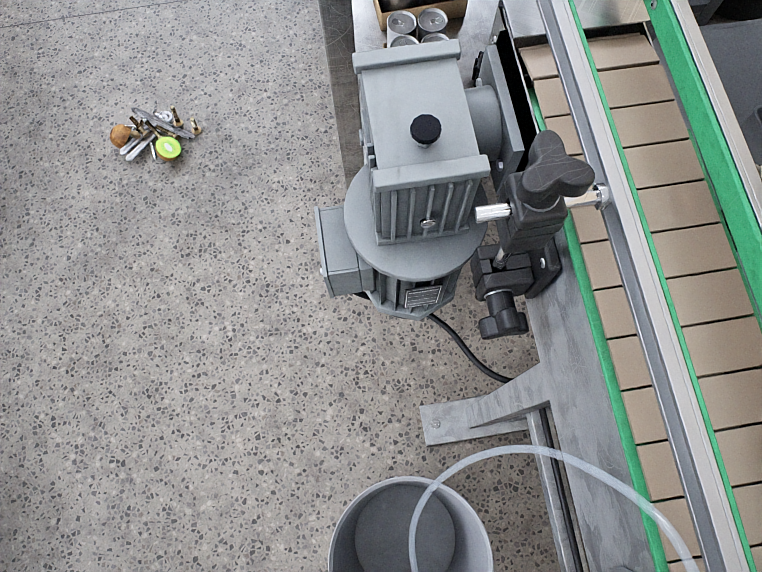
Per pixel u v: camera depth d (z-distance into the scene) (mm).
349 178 1012
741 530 312
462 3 1131
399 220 527
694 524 333
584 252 426
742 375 397
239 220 1254
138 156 1306
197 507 1075
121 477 1093
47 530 1065
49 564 1047
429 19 1007
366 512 1066
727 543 309
